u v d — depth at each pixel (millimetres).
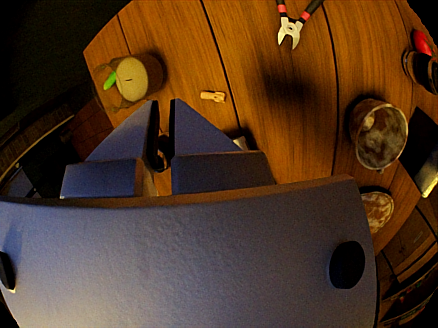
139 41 196
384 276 793
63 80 391
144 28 179
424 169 84
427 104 72
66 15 106
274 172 275
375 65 108
